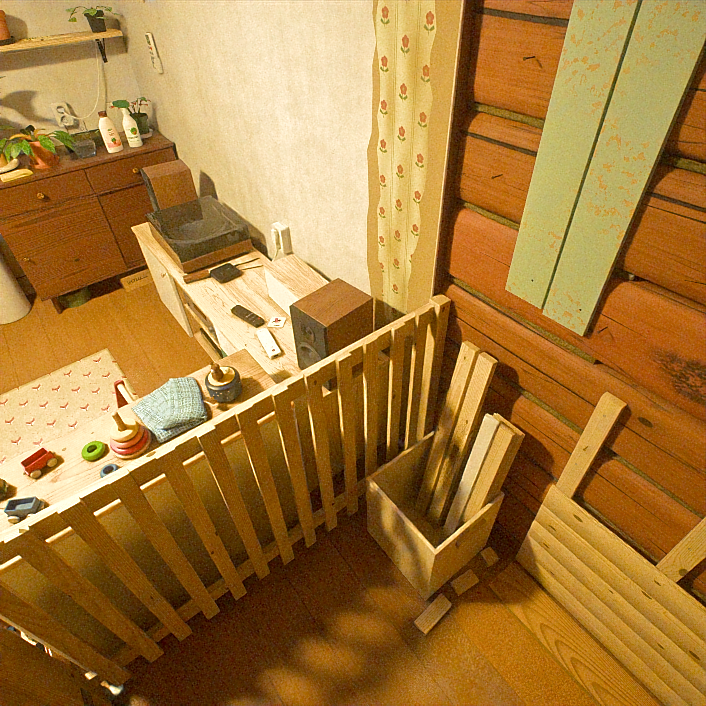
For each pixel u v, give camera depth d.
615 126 0.769
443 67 0.960
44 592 1.059
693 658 1.126
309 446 1.558
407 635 1.449
